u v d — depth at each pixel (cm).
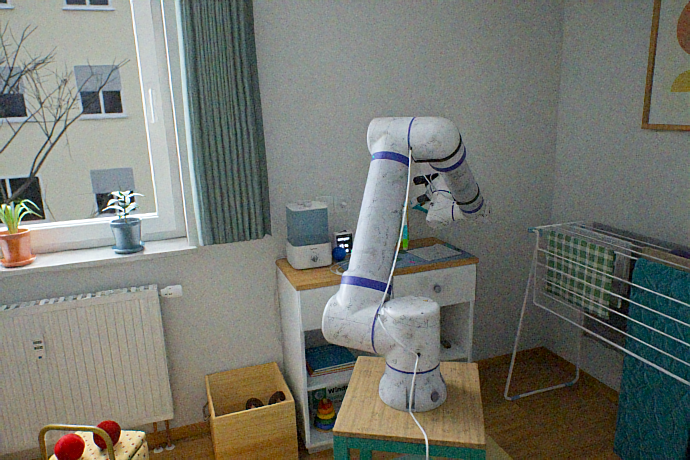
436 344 147.2
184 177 217.9
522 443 229.7
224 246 229.8
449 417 144.2
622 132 236.2
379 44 233.0
